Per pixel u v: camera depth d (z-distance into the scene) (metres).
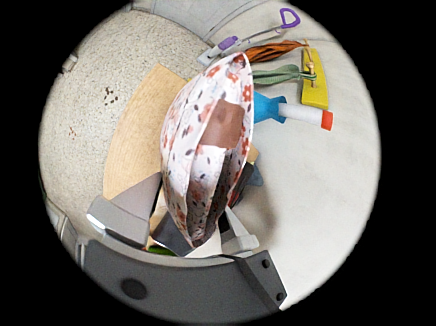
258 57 0.367
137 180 0.114
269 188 0.194
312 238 0.067
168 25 0.381
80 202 0.483
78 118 0.345
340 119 0.077
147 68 0.620
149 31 0.339
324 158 0.112
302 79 0.179
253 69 0.430
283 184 0.173
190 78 0.851
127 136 0.090
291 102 0.210
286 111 0.131
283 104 0.134
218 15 0.252
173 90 0.098
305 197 0.123
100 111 0.525
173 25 0.406
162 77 0.084
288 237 0.109
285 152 0.194
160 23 0.312
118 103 0.621
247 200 0.221
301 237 0.088
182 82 0.098
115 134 0.081
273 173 0.201
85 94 0.308
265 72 0.233
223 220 0.064
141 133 0.098
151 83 0.081
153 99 0.091
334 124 0.095
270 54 0.314
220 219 0.066
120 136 0.085
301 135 0.171
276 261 0.090
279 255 0.096
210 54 0.742
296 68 0.147
